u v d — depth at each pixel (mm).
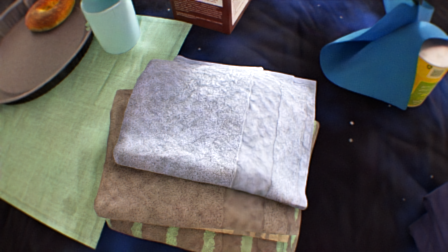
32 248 354
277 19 498
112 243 359
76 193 386
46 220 370
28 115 441
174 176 336
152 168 330
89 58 481
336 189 378
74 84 460
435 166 381
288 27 490
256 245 338
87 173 397
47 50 490
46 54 486
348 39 433
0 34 517
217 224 312
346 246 347
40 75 467
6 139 425
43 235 362
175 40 485
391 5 498
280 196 326
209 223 312
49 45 495
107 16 390
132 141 337
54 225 367
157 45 483
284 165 352
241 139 342
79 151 411
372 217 359
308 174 388
